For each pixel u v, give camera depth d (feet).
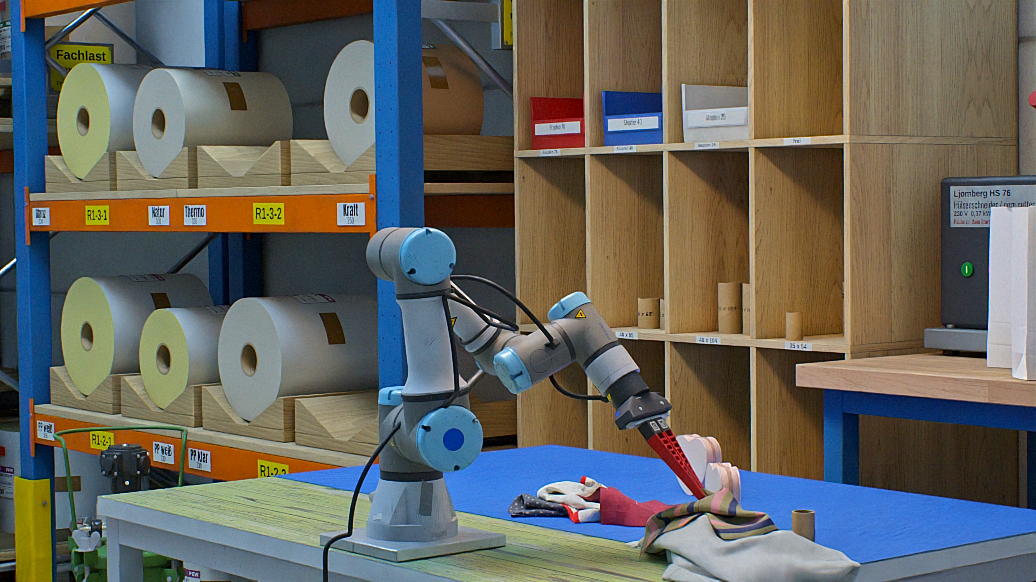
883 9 12.076
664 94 13.190
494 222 17.077
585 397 8.895
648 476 11.267
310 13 19.267
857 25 11.934
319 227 14.805
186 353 16.982
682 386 13.322
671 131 13.199
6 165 24.970
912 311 12.316
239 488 11.009
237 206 15.743
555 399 14.731
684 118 13.138
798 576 8.141
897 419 12.254
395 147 13.986
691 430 13.384
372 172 14.503
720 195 13.498
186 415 16.864
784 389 12.779
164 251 22.164
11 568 19.411
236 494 10.778
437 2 14.164
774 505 10.128
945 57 12.451
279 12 19.715
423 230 8.472
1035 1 12.792
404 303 8.553
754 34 12.526
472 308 8.534
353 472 11.590
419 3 14.046
